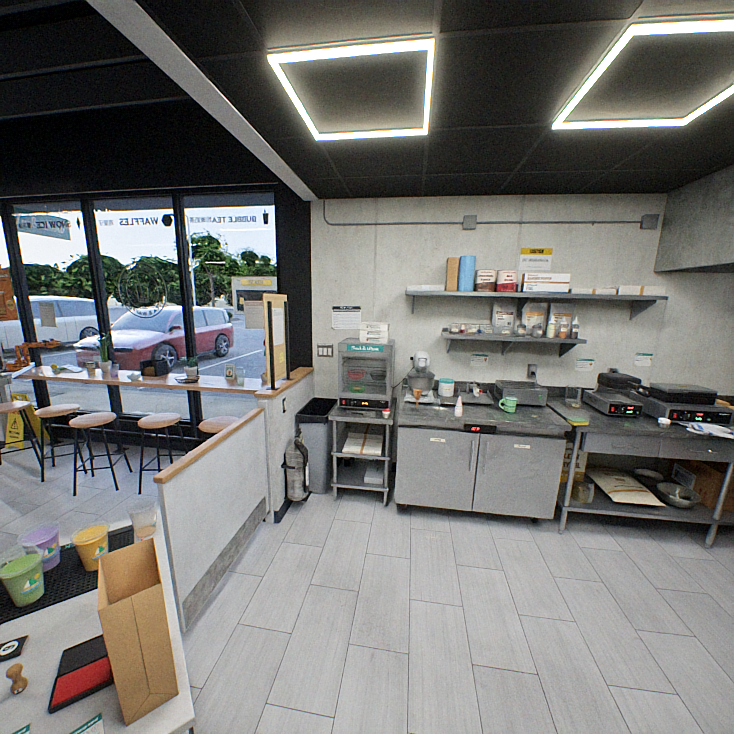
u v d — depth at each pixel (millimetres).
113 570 685
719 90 1249
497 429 2314
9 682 675
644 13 931
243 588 1882
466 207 2654
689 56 1085
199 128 2844
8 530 2275
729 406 2520
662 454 2122
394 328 2953
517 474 2308
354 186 2486
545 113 1465
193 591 1543
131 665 598
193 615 1549
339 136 1685
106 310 3492
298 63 1187
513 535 2366
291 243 2934
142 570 722
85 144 3031
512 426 2219
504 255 2687
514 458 2287
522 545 2267
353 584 1929
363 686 1405
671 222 2356
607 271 2594
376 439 2861
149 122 2898
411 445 2384
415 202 2705
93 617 829
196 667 1460
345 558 2126
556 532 2401
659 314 2600
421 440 2364
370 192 2617
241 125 1609
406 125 1603
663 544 2282
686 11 915
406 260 2813
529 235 2627
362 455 2590
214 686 1388
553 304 2637
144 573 726
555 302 2702
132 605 581
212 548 1689
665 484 2461
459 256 2742
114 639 572
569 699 1361
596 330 2698
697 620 1712
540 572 2035
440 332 2898
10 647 735
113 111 2926
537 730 1257
